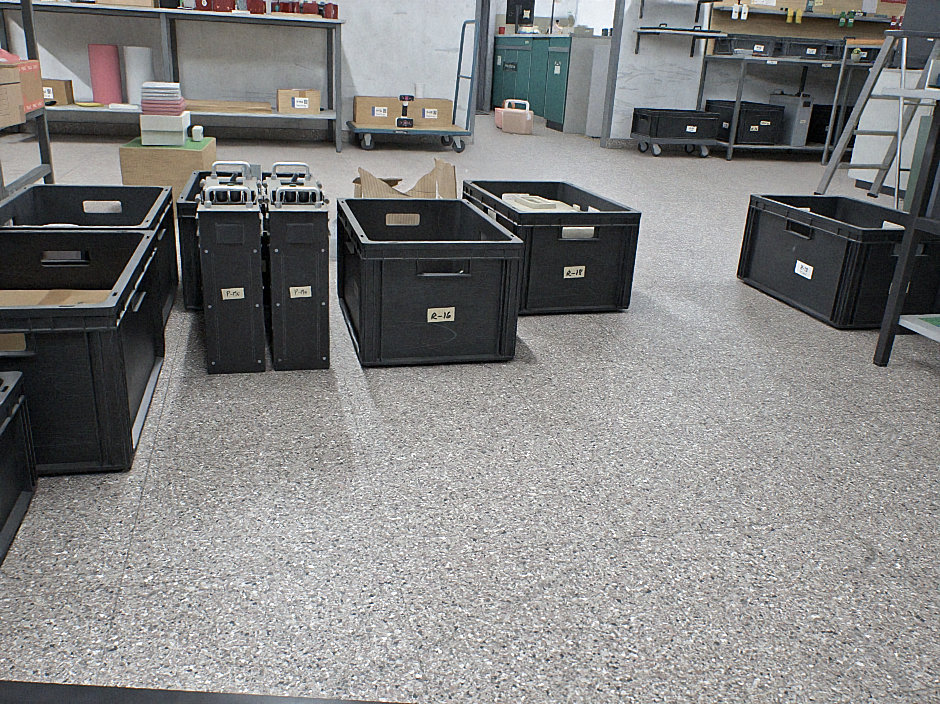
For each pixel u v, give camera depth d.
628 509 1.460
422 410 1.810
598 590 1.234
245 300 1.893
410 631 1.125
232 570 1.233
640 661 1.093
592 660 1.090
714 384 2.049
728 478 1.589
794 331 2.495
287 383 1.913
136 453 1.558
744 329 2.488
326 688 1.018
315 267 1.908
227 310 1.891
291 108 5.916
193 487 1.452
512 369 2.073
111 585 1.184
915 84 5.079
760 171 6.216
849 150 7.024
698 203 4.658
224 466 1.529
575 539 1.360
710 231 3.904
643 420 1.822
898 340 2.466
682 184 5.341
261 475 1.504
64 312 1.352
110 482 1.453
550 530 1.382
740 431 1.795
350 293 2.324
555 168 5.755
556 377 2.037
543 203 2.768
